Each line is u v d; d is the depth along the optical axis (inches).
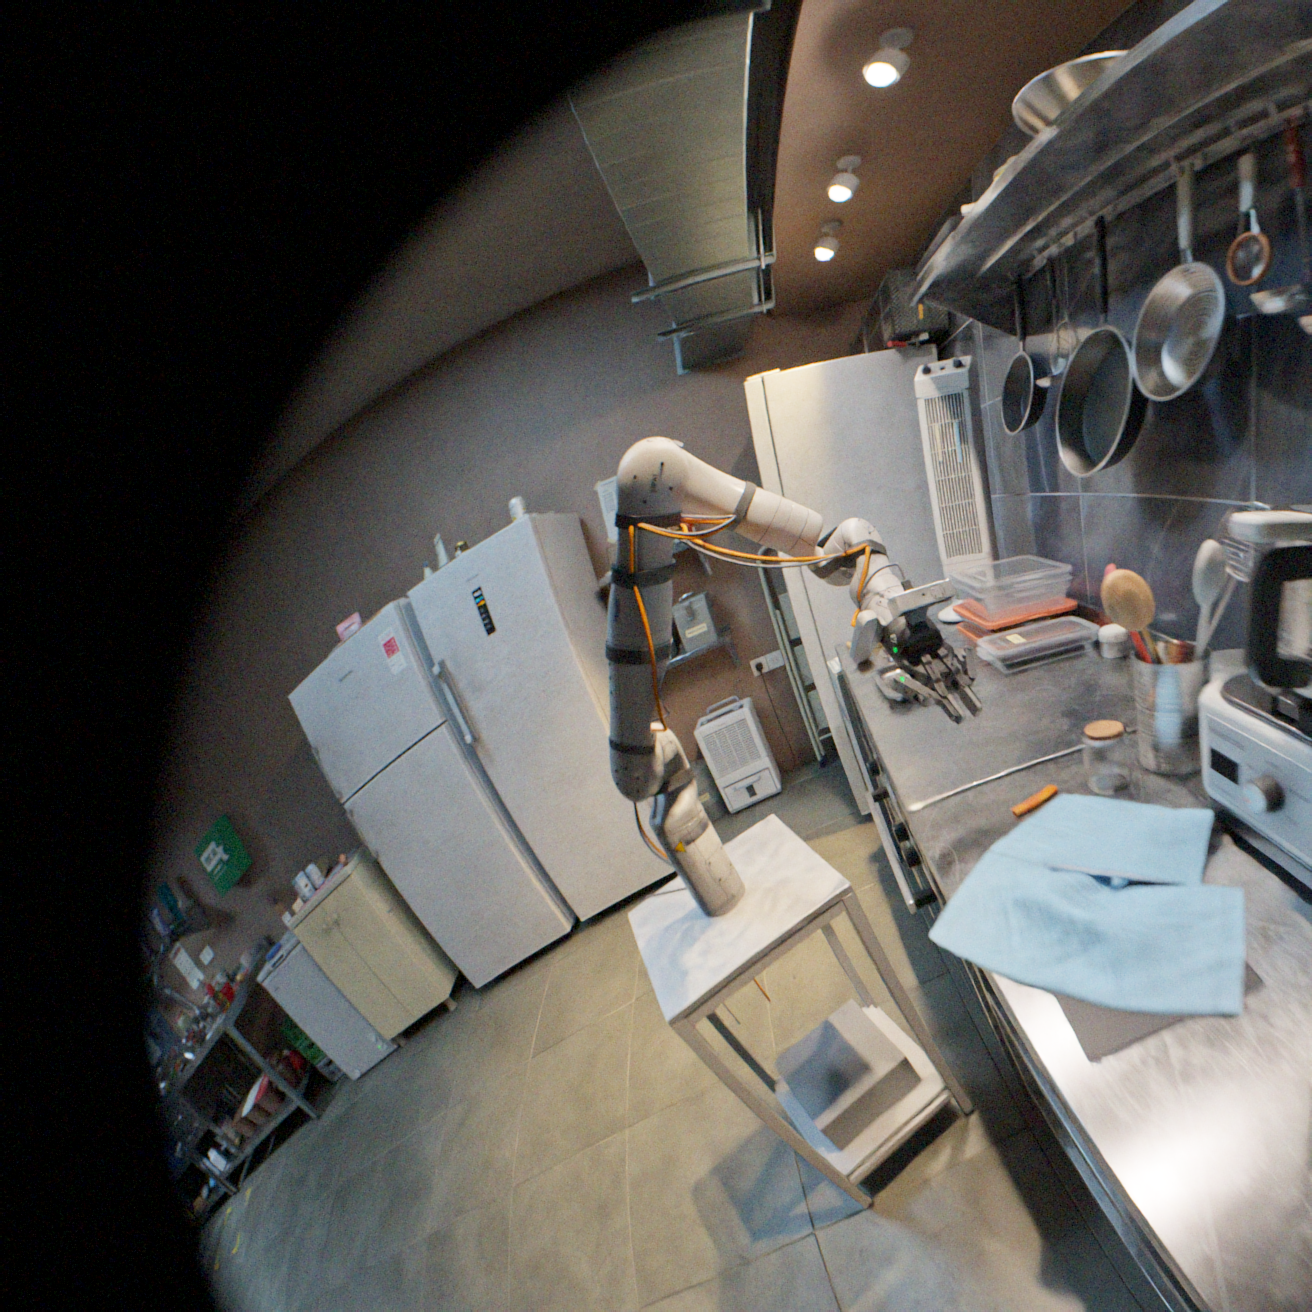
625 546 15.69
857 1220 45.14
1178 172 14.55
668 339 42.65
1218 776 25.08
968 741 35.48
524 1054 54.02
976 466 47.77
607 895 73.61
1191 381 22.00
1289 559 16.10
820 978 66.34
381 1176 32.03
